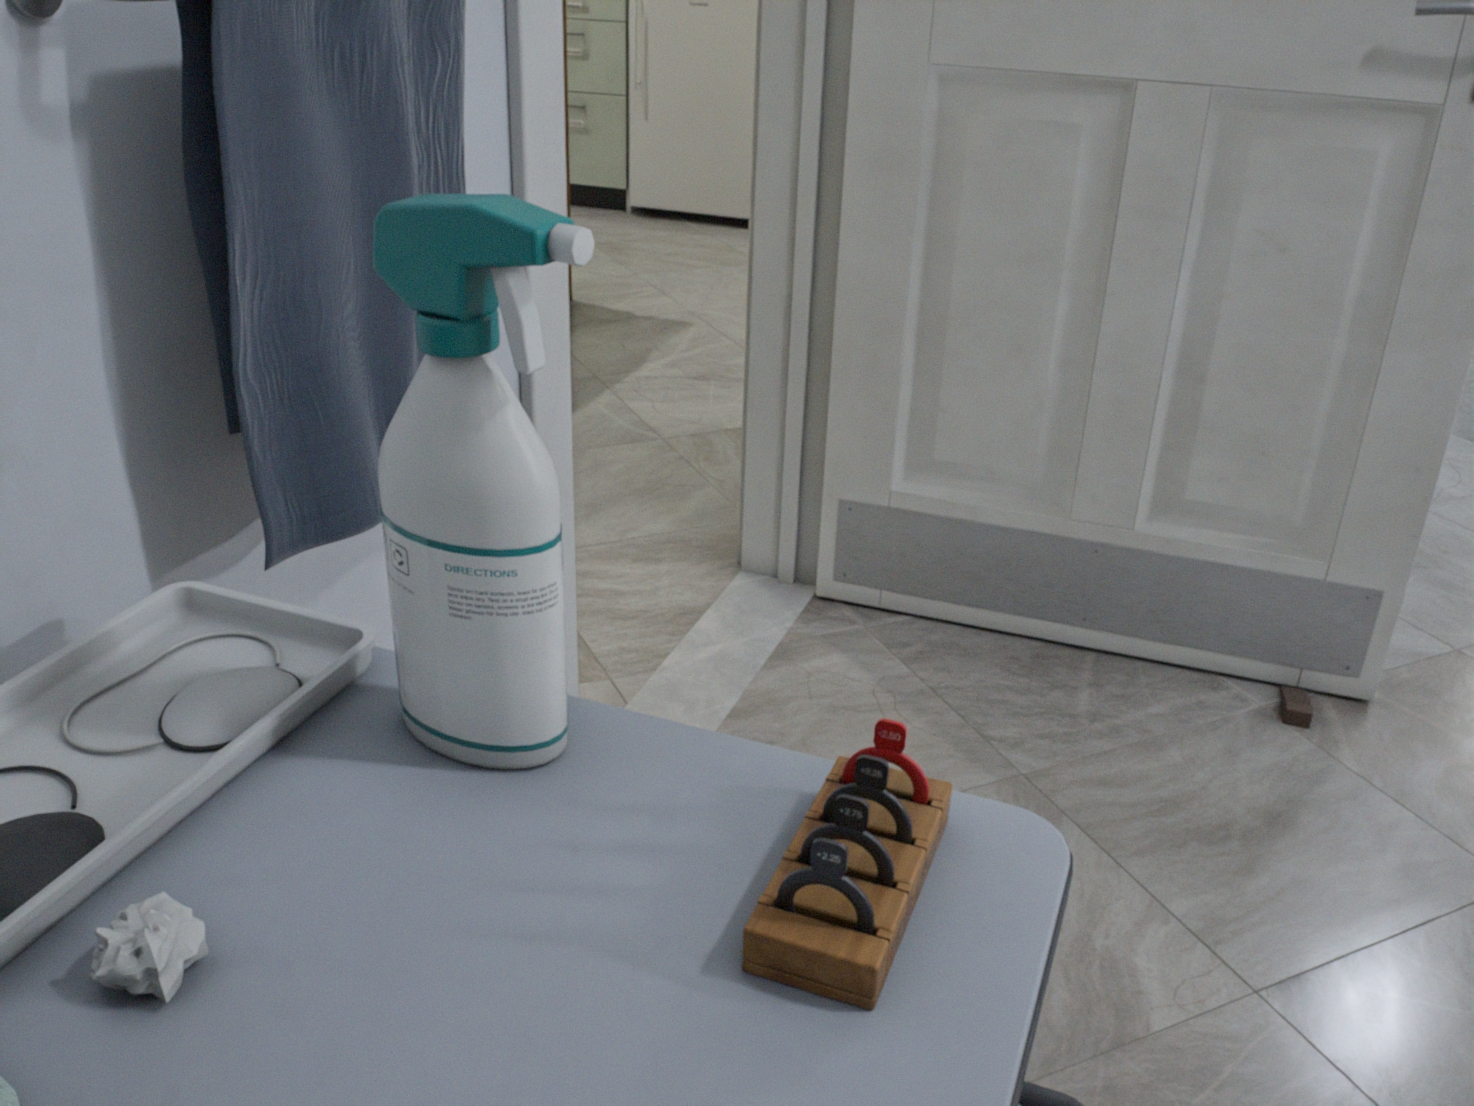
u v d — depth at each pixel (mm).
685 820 569
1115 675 2095
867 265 2015
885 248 1994
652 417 3074
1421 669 2135
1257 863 1685
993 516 2117
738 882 534
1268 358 1874
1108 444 2004
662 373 3359
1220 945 1548
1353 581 1960
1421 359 1799
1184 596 2061
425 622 573
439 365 535
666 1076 444
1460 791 1834
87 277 703
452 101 843
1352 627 1988
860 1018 470
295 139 713
